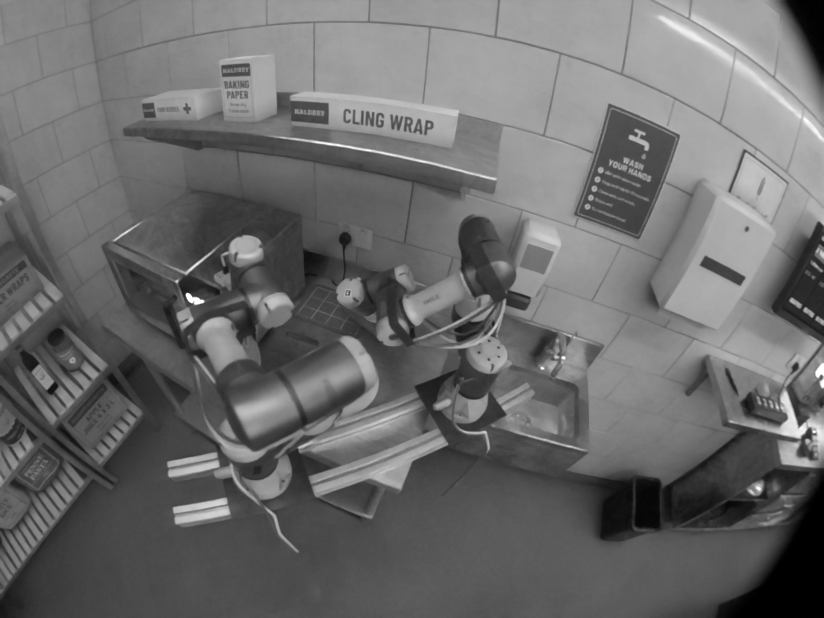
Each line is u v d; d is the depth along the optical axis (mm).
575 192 694
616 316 803
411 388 868
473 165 561
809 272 278
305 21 729
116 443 1283
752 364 560
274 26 766
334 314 1075
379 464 667
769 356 500
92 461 1139
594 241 732
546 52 547
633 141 547
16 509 812
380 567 1115
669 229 597
